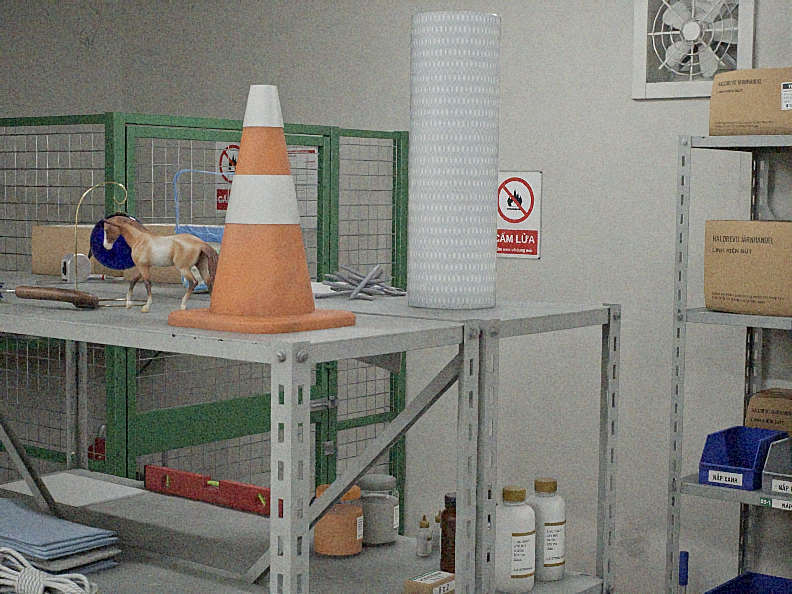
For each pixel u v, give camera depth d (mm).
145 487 3182
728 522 4135
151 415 3913
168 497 3087
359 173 4598
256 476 5350
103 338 2003
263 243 1975
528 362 4545
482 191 2341
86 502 3007
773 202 3991
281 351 1775
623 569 4367
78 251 3034
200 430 4069
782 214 3976
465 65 2309
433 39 2315
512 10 4507
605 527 2446
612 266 4331
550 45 4425
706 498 4175
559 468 4493
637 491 4320
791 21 3927
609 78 4300
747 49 3991
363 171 4933
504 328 2161
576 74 4372
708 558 4182
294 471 1786
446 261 2335
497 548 2390
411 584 2334
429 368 4800
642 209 4255
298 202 5133
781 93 3441
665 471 4256
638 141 4250
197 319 1971
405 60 4789
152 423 3918
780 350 4003
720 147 3779
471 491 2108
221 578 2451
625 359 4321
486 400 2126
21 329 2123
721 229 3564
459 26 2302
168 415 3965
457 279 2336
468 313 2267
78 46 5516
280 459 1791
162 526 2822
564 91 4403
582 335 4412
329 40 4998
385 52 4842
